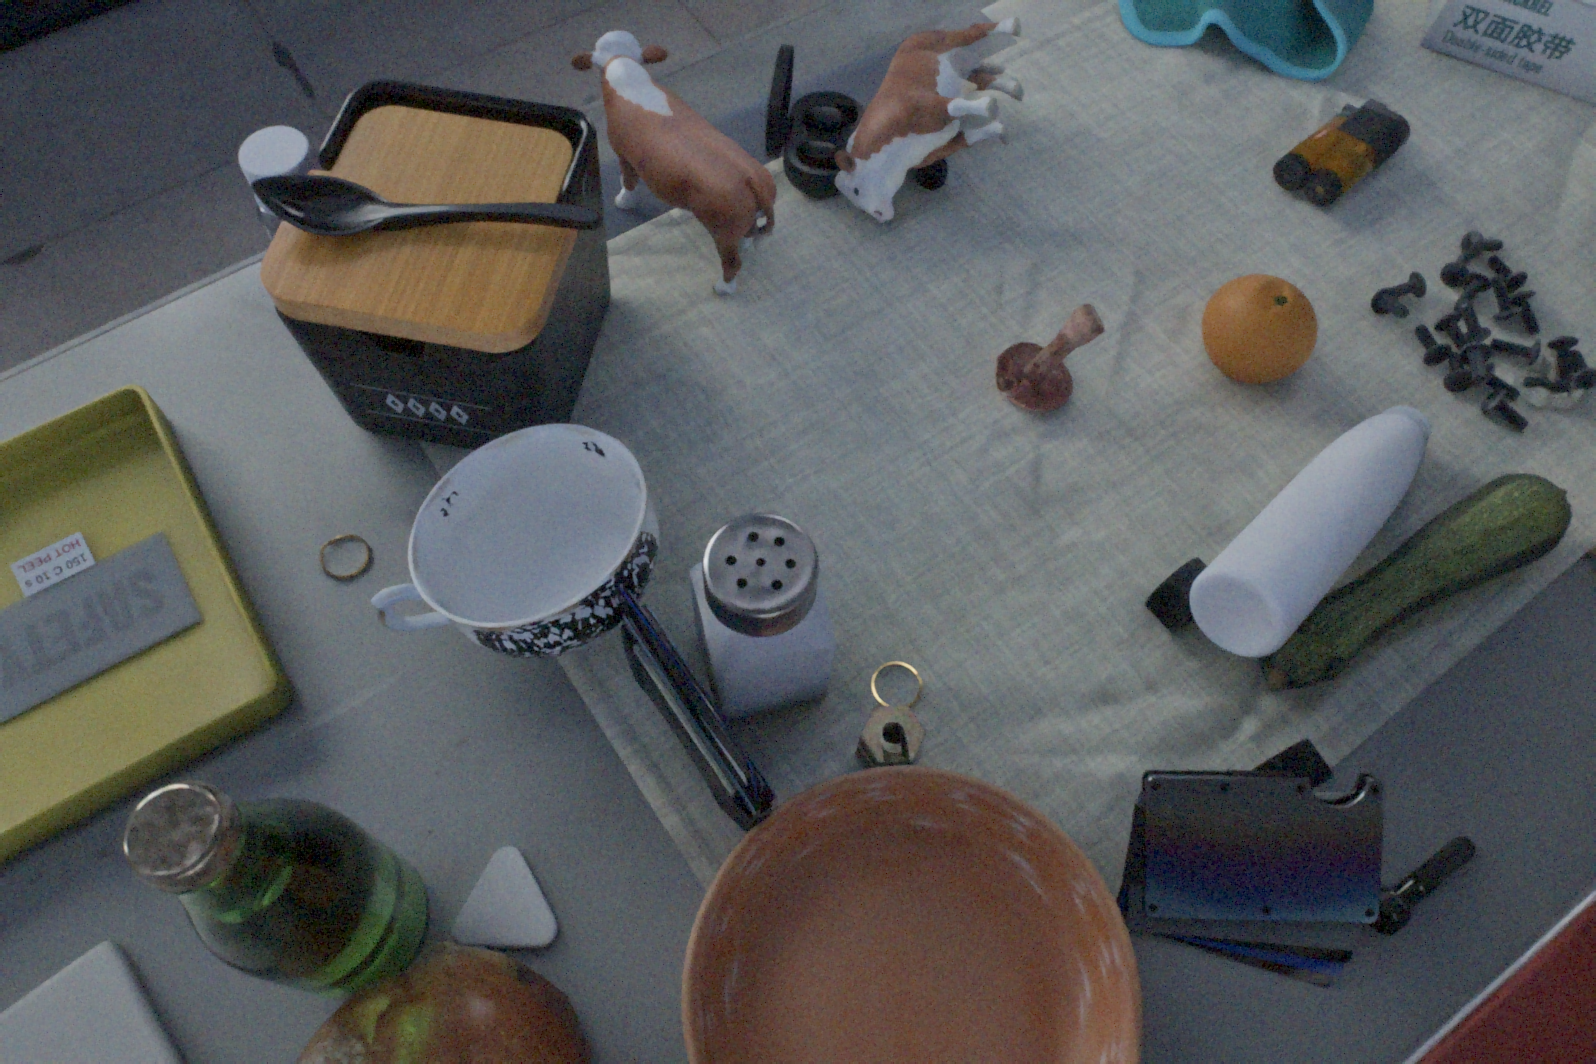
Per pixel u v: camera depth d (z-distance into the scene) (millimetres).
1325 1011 418
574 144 475
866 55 638
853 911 417
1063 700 468
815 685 444
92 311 1450
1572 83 638
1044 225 584
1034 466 518
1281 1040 413
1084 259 574
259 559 484
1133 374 543
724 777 400
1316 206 598
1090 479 516
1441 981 424
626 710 459
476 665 466
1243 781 414
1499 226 598
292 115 1617
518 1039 359
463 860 431
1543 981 385
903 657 474
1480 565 470
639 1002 411
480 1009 360
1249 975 423
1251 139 619
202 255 1497
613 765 450
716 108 614
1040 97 626
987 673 472
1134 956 396
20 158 1564
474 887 423
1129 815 448
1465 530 473
